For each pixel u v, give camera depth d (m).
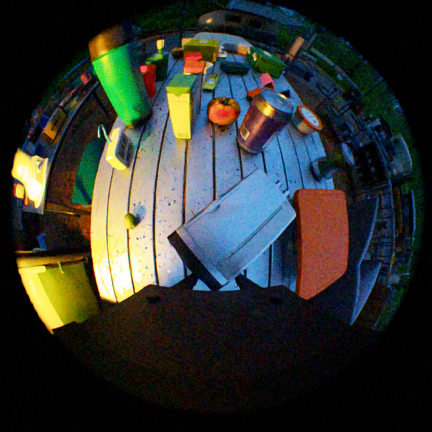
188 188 0.216
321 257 0.169
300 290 0.153
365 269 0.473
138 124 0.211
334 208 0.190
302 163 0.266
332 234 0.180
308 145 0.284
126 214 0.175
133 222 0.175
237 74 0.300
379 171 0.761
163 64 0.189
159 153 0.219
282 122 0.142
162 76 0.234
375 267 0.398
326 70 4.722
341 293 0.366
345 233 0.189
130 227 0.173
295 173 0.257
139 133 0.216
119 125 0.211
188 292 0.051
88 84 0.202
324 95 1.970
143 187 0.204
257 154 0.247
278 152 0.257
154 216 0.207
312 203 0.179
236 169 0.234
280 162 0.253
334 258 0.175
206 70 0.262
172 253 0.196
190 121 0.179
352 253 0.350
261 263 0.215
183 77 0.116
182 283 0.103
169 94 0.121
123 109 0.154
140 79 0.123
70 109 0.196
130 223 0.171
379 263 0.387
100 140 0.644
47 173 0.157
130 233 0.189
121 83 0.099
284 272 0.219
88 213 0.476
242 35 1.498
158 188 0.207
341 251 0.181
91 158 0.622
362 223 0.421
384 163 0.547
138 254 0.186
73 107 0.200
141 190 0.202
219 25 1.066
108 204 0.192
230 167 0.232
